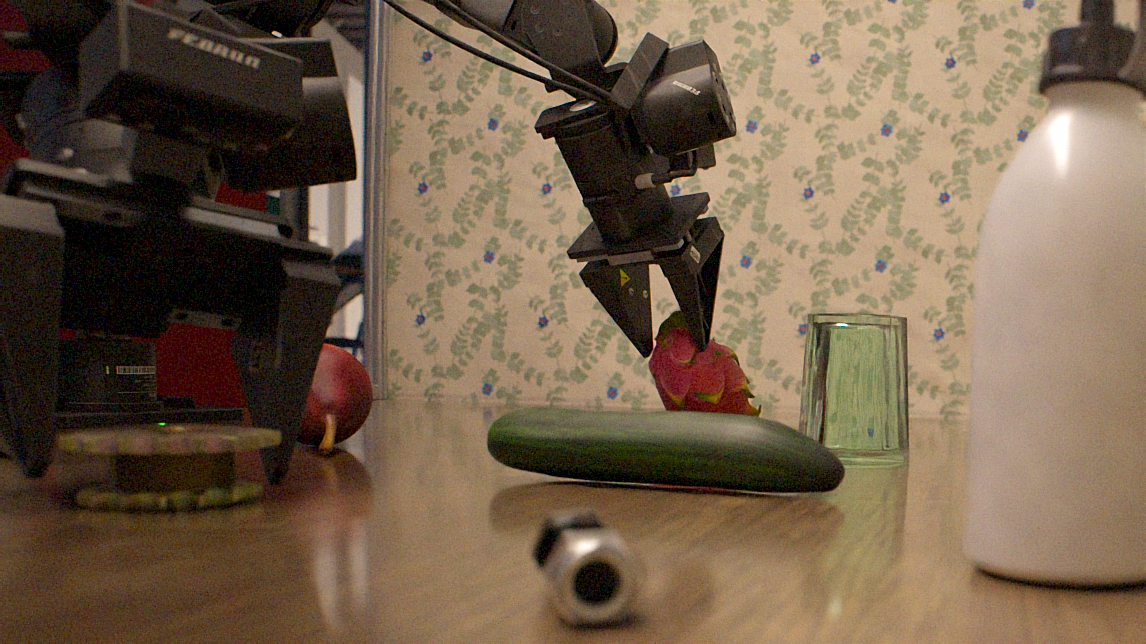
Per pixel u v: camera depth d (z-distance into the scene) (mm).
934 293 1256
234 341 470
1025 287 325
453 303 1232
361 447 660
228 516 382
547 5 717
